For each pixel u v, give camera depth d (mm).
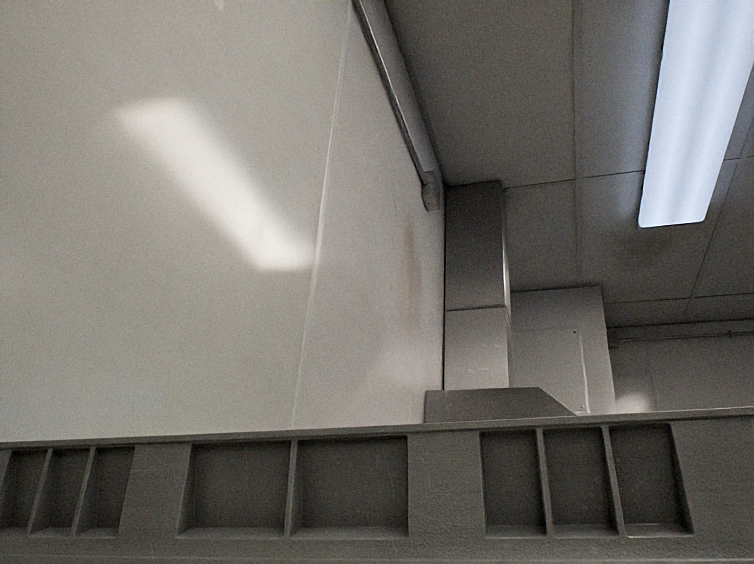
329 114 1187
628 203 2522
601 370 2963
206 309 710
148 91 637
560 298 3213
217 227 749
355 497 274
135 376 580
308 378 979
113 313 559
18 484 321
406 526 265
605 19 1733
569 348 3063
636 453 249
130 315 581
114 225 570
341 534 262
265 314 853
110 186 569
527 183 2446
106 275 554
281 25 994
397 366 1521
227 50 810
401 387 1541
